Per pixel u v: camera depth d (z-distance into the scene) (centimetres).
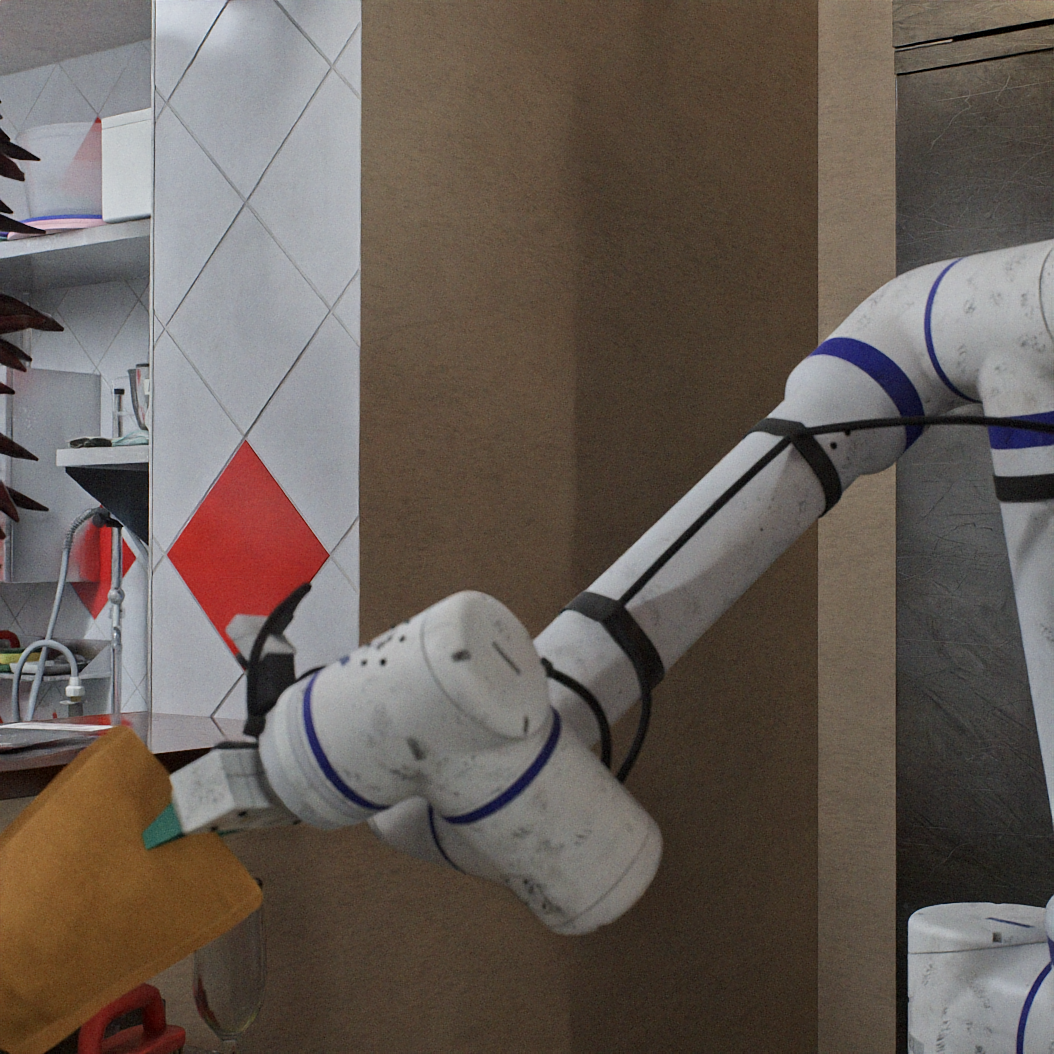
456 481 221.3
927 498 198.7
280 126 215.7
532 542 233.6
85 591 407.1
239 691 218.6
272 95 216.5
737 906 274.7
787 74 288.9
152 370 228.7
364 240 208.2
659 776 257.4
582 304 243.0
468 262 223.4
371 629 208.7
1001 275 137.6
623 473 250.6
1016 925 159.7
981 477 195.0
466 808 111.9
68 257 369.7
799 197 291.9
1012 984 153.0
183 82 226.0
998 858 193.3
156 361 228.4
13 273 391.1
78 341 409.9
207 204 223.1
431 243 217.8
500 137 228.8
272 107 216.5
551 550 237.0
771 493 138.8
